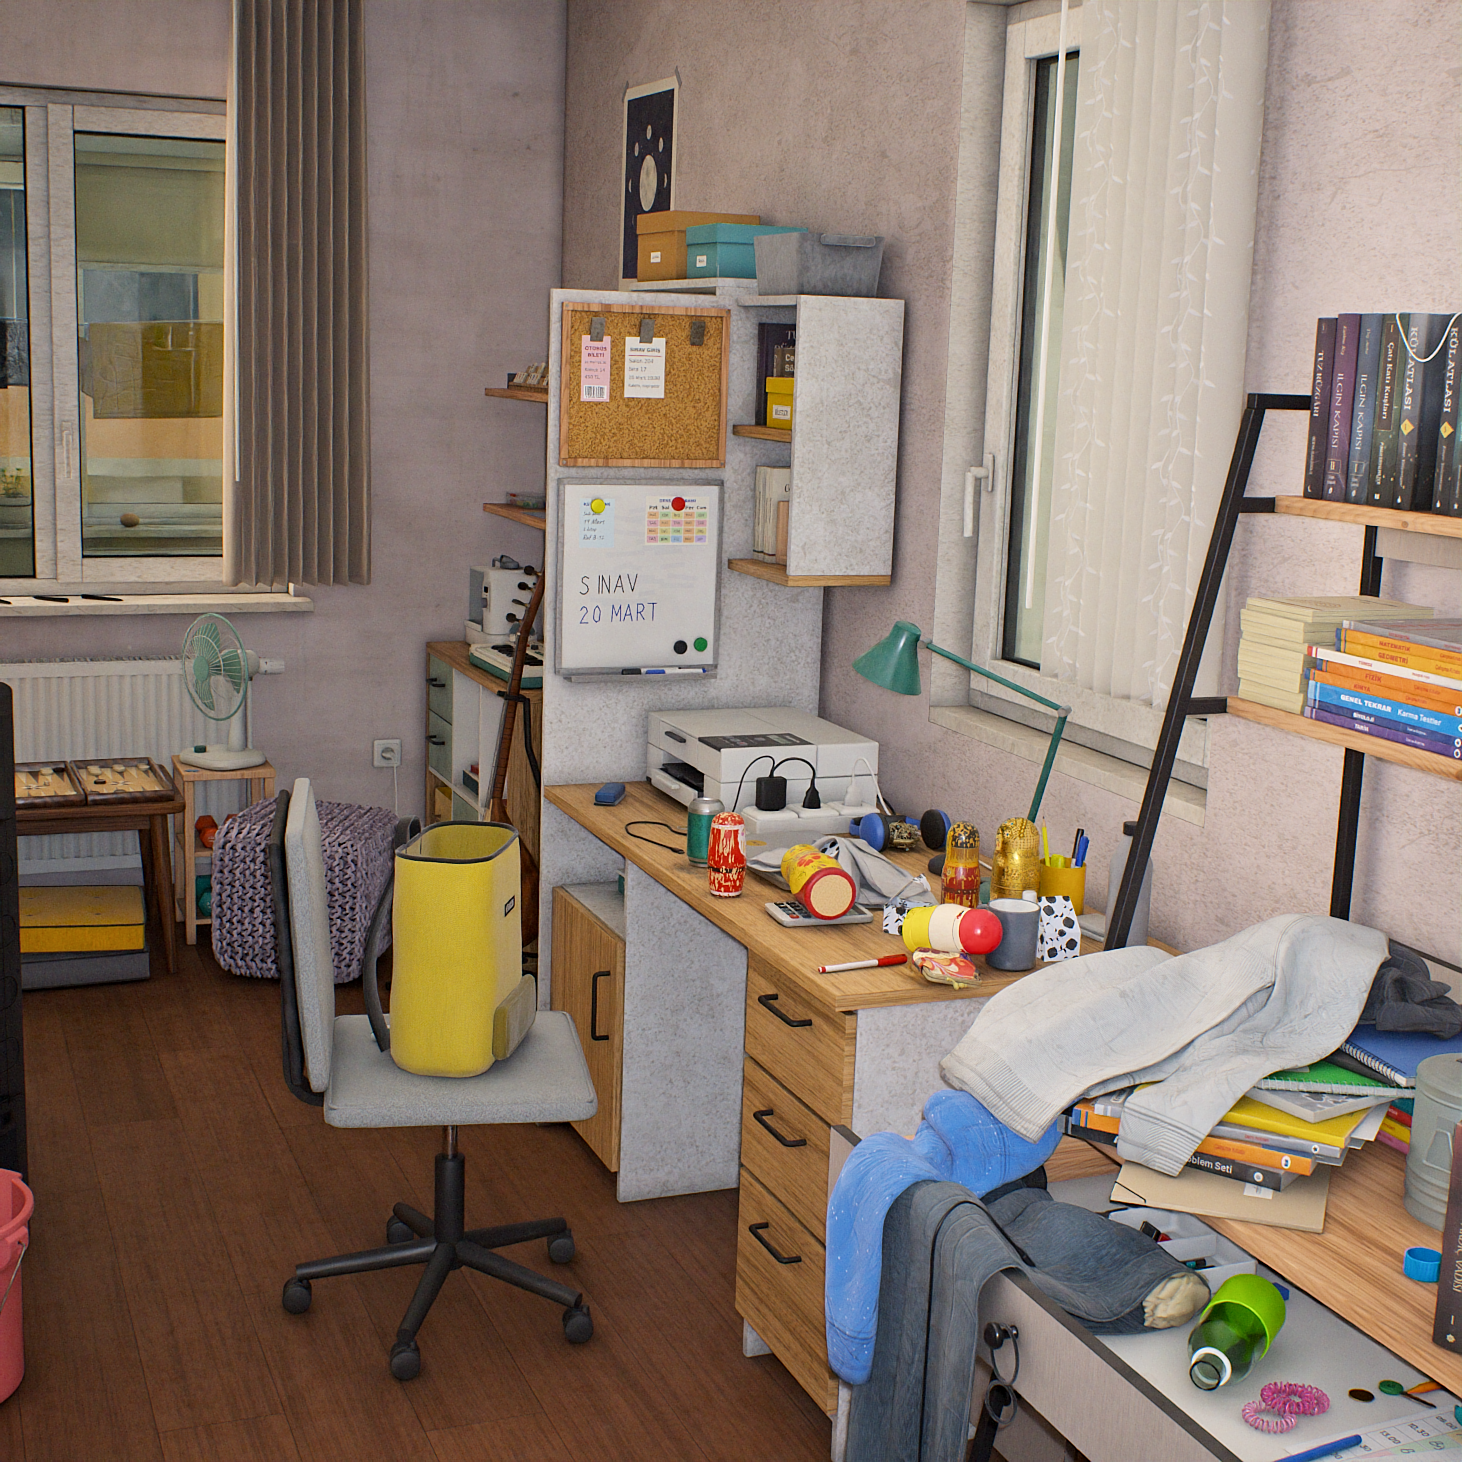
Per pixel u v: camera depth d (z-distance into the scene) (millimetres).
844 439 3949
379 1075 3291
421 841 3423
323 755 6028
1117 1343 2184
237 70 5410
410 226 5836
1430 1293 2001
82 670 5601
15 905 3553
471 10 5787
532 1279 3416
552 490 4077
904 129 3948
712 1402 3210
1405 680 2319
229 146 5467
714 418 4170
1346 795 2745
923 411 3920
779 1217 3159
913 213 3926
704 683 4280
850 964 2998
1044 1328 2053
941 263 3829
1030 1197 2399
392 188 5797
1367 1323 1950
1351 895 2796
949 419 3847
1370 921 2761
